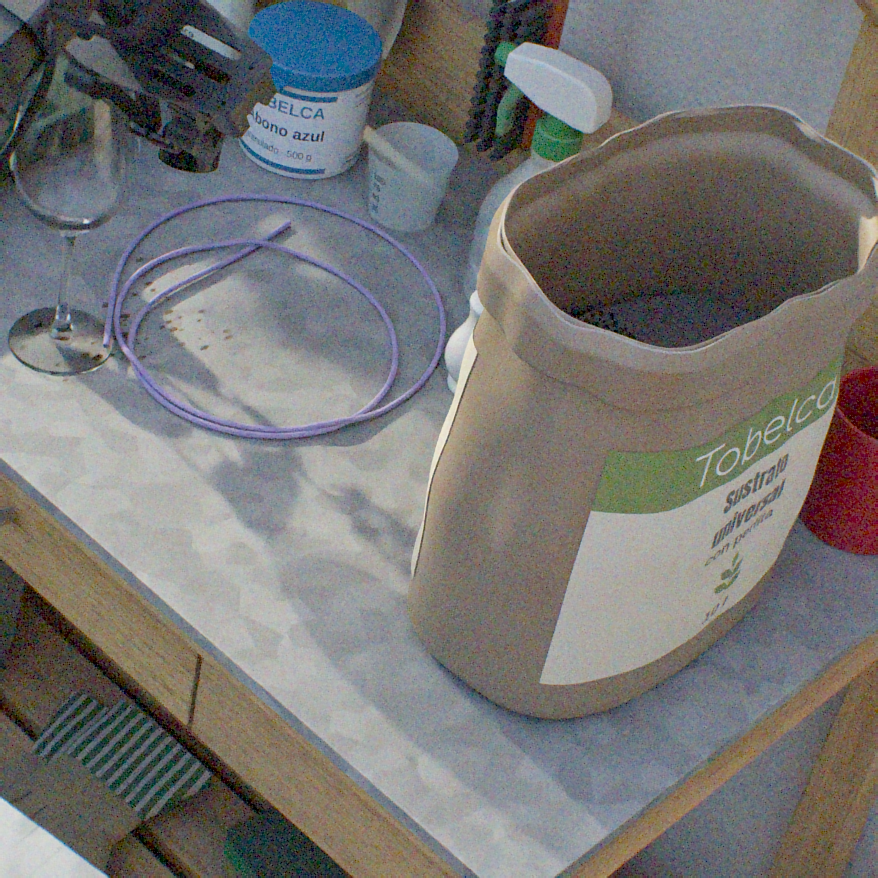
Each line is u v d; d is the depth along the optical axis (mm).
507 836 1362
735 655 1498
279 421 1589
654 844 2154
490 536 1353
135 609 1532
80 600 1577
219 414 1584
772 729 1602
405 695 1429
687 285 1512
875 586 1566
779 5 1669
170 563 1477
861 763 1830
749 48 1703
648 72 1780
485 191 1818
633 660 1409
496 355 1312
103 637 1576
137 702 2497
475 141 1844
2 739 2130
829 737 1843
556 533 1323
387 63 1877
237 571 1481
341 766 1391
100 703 2179
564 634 1369
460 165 1837
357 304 1693
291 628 1453
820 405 1392
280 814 2079
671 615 1398
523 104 1759
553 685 1399
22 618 2240
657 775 1415
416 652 1456
